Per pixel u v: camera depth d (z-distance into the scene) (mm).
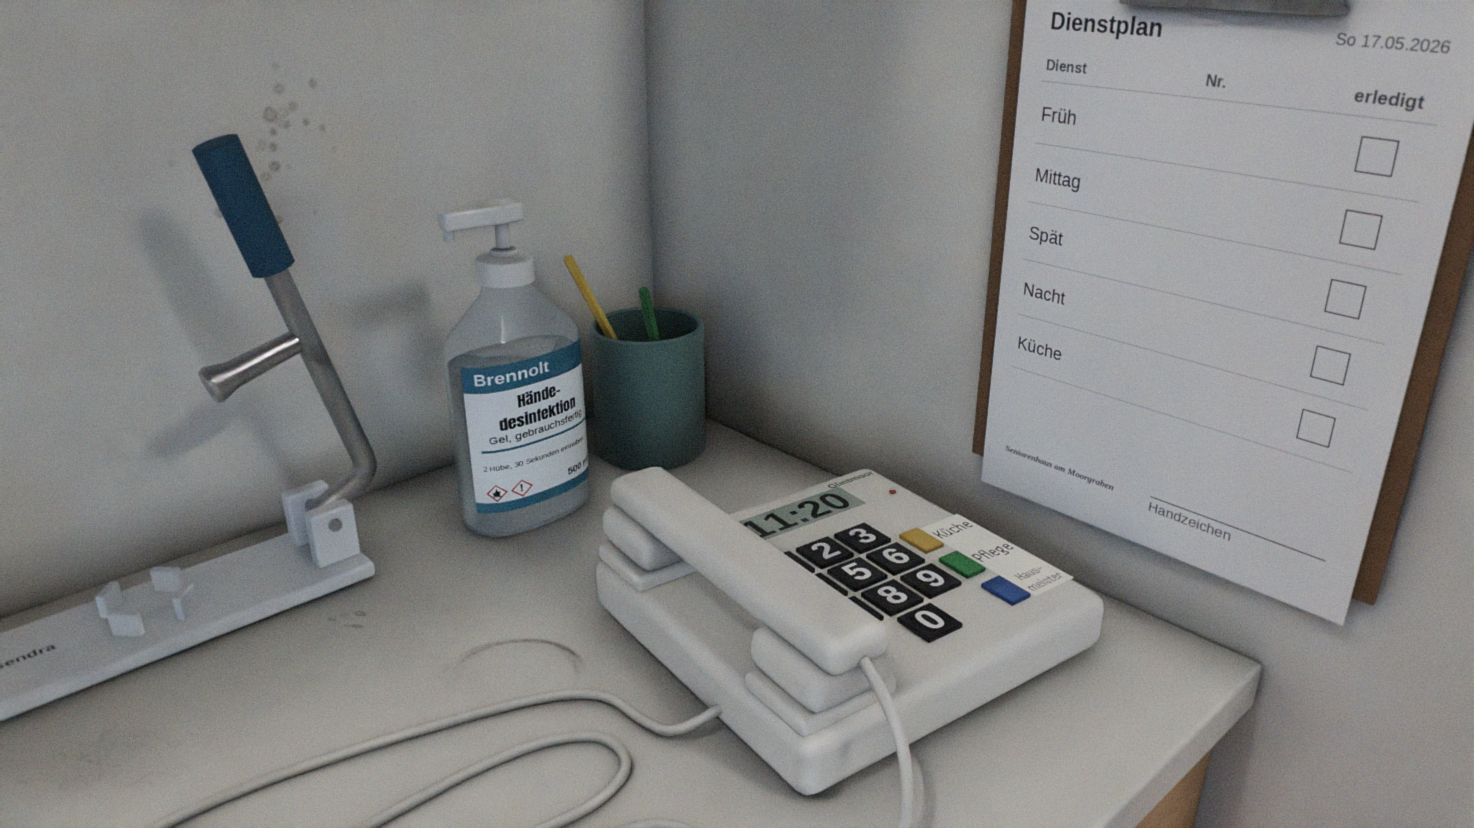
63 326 576
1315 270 475
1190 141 500
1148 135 515
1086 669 552
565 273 795
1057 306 578
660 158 806
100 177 567
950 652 508
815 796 471
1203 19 480
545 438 666
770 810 463
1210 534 549
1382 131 440
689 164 783
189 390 633
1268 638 553
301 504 634
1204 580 571
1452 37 412
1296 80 459
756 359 789
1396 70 430
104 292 585
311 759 484
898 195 651
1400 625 501
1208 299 515
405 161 684
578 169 775
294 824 454
